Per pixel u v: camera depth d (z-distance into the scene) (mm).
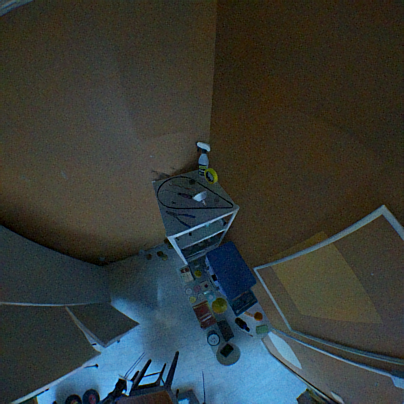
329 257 250
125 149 570
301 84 179
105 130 444
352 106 106
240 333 605
